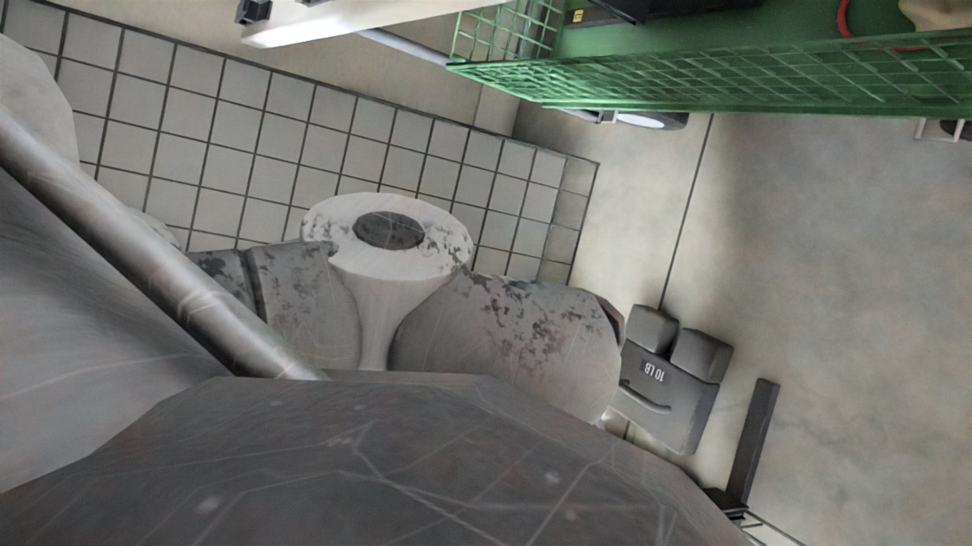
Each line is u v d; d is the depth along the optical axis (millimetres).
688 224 1184
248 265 79
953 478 813
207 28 1234
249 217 1189
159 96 1092
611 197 1349
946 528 812
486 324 84
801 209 1017
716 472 1070
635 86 917
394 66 1456
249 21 973
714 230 1138
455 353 84
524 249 1456
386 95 1460
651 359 1147
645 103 1030
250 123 1160
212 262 77
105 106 1062
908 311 878
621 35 1096
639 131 1313
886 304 901
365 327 86
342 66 1391
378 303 83
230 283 76
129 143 1086
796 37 838
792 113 828
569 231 1438
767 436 1009
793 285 1010
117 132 1075
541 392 82
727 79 770
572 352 83
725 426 1068
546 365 82
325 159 1229
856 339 925
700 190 1174
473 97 1585
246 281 77
